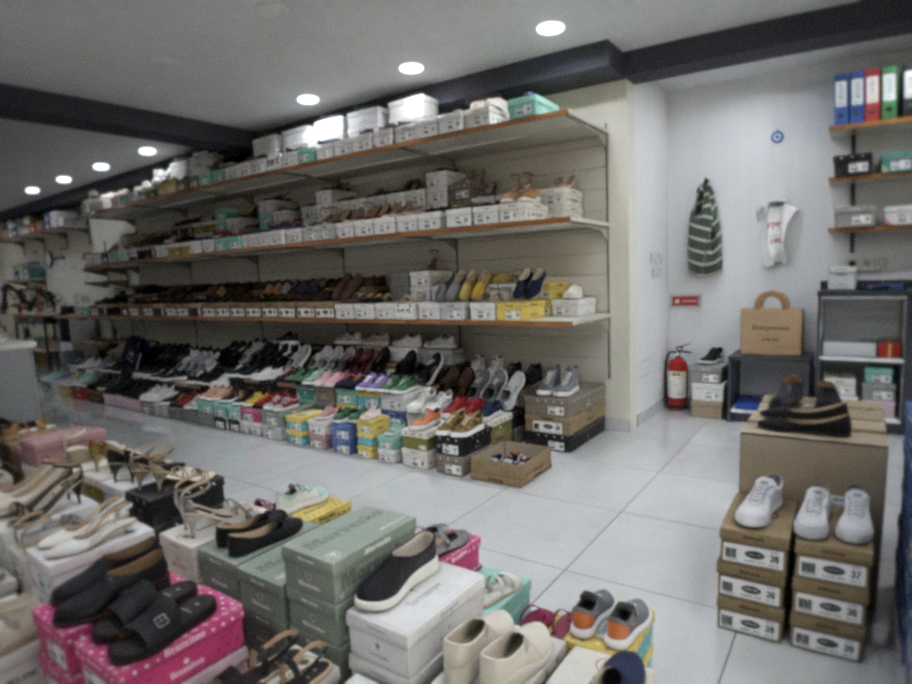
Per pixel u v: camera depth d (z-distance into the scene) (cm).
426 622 125.9
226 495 296.1
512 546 230.2
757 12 299.8
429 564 145.0
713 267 424.3
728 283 430.2
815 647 155.3
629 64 354.0
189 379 507.8
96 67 339.2
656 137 418.0
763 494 170.3
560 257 400.7
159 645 116.1
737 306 428.5
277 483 312.3
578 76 355.1
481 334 444.1
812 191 392.2
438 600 134.4
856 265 378.5
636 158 381.6
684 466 315.1
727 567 166.3
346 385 395.1
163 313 576.2
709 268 425.2
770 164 404.8
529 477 300.1
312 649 140.3
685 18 307.3
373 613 129.7
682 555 216.2
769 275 413.8
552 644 133.0
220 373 504.3
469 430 314.9
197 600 131.3
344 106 449.9
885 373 352.1
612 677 118.0
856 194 377.7
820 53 359.2
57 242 851.9
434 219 378.3
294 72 370.2
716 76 403.9
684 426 395.6
